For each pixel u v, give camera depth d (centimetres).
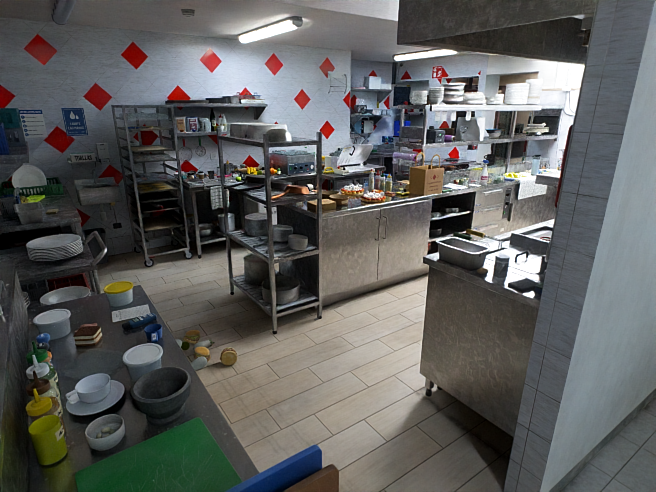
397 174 452.7
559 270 149.1
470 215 445.5
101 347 145.8
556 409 160.4
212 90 503.8
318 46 561.9
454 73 677.2
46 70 407.5
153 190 438.4
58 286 302.2
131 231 494.8
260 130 304.3
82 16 374.7
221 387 260.0
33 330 156.7
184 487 91.0
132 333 154.8
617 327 173.0
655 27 117.7
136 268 449.7
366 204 357.7
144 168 477.5
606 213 133.9
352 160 547.3
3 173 197.3
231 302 372.2
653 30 117.5
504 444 216.6
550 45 287.9
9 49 387.6
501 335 196.1
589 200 136.4
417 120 802.4
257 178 341.5
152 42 453.2
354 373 273.8
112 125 453.0
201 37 480.3
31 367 108.3
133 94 456.4
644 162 140.5
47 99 414.3
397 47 570.2
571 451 184.0
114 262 466.4
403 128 435.2
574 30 299.7
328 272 346.7
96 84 434.3
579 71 525.6
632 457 208.7
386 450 212.7
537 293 183.8
